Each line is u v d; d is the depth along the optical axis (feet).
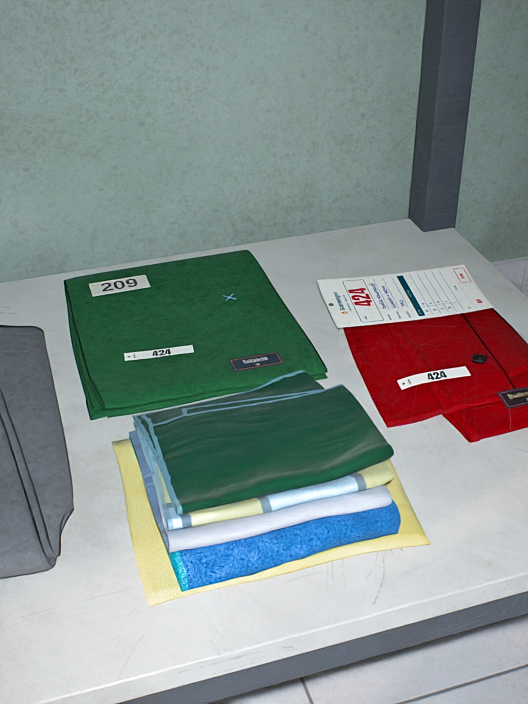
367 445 2.214
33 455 2.337
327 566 2.095
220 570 2.032
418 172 3.350
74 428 2.500
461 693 2.540
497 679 2.575
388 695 2.538
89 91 3.020
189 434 2.329
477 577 2.064
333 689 2.555
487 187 3.705
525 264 3.942
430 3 3.040
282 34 3.114
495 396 2.545
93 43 2.943
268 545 2.063
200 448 2.277
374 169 3.503
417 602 2.010
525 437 2.454
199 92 3.135
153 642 1.928
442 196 3.341
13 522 2.096
